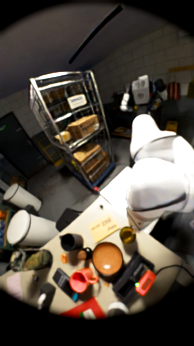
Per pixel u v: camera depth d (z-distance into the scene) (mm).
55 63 1125
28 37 375
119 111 1784
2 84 850
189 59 518
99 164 1308
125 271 182
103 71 1749
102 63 1583
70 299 128
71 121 2314
